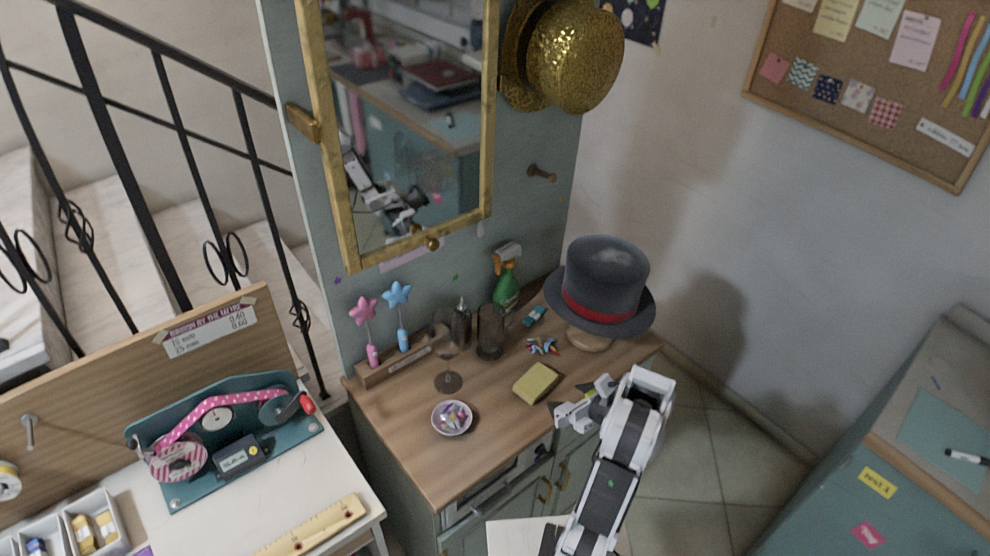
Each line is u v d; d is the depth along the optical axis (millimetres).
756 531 1813
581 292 1179
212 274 952
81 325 1031
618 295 1142
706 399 2261
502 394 1211
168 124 758
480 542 1316
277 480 963
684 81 1801
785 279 1802
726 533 1808
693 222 2024
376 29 710
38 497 848
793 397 1967
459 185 986
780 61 1498
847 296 1638
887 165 1382
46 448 815
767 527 1824
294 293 1100
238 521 898
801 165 1592
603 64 973
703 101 1776
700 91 1768
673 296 2266
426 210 966
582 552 749
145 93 1439
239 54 1559
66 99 1301
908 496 1077
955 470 1011
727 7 1562
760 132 1658
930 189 1311
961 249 1300
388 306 1176
